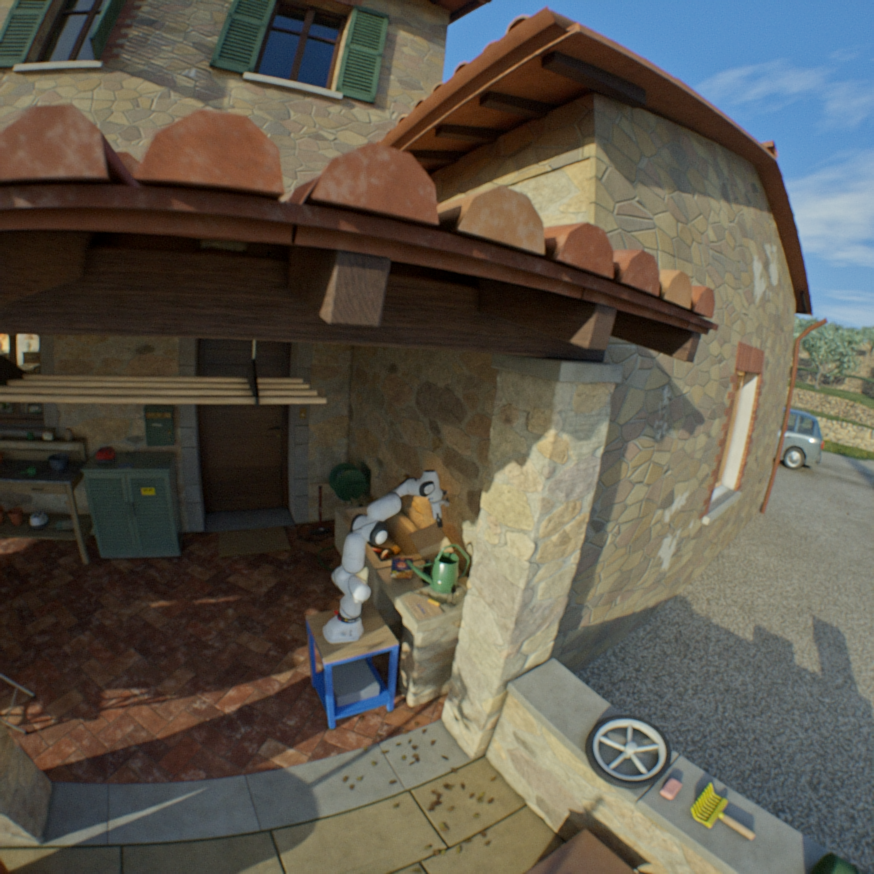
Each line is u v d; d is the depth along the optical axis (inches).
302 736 62.77
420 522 110.37
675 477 91.64
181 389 44.55
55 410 105.28
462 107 64.02
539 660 62.48
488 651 59.68
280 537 148.48
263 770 51.24
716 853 16.91
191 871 23.47
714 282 88.52
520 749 53.40
